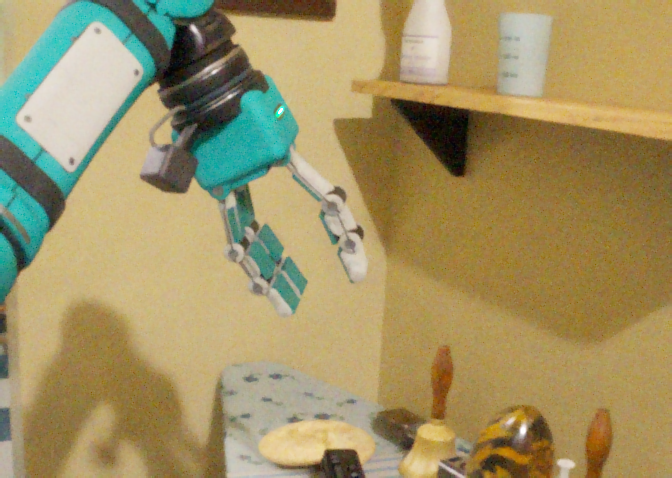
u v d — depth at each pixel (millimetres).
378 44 1416
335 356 1503
